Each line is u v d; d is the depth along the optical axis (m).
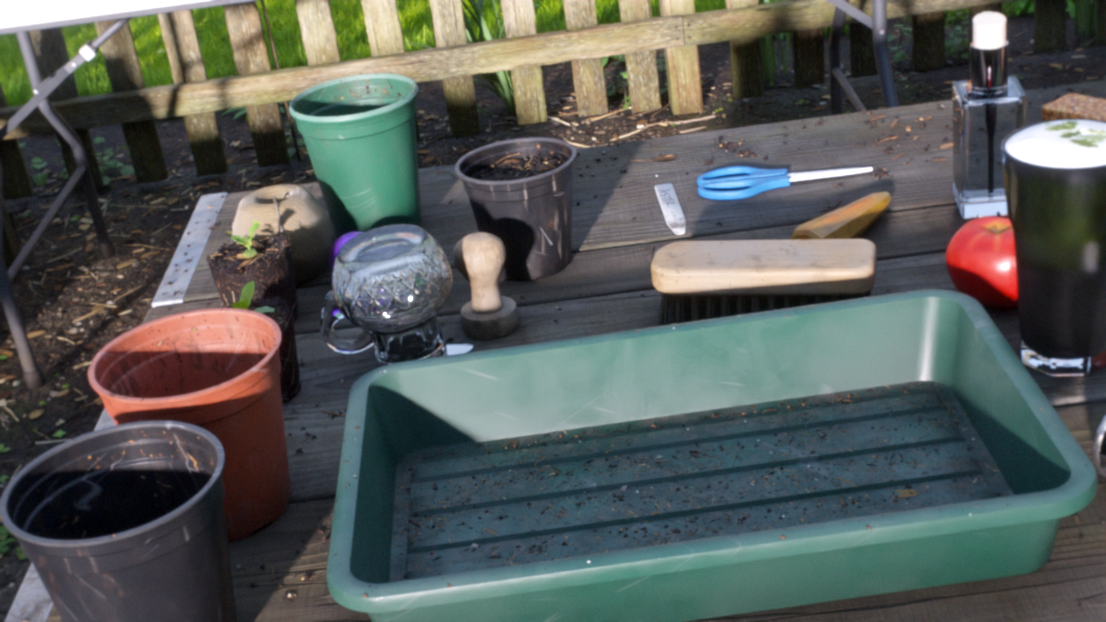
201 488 0.802
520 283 1.149
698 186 1.273
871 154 1.289
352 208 1.230
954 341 0.928
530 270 1.145
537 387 0.939
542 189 1.112
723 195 1.238
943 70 3.858
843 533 0.730
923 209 1.177
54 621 0.839
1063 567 0.773
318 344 1.100
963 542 0.754
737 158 1.318
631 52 3.690
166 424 0.799
